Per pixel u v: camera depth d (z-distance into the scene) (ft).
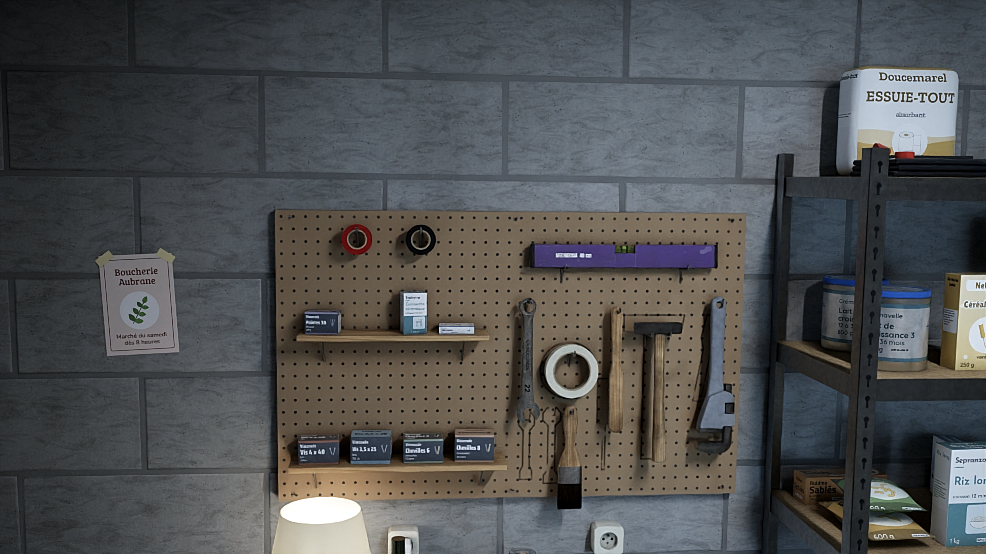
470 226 6.706
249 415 6.811
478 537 7.056
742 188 6.944
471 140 6.741
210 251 6.664
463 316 6.771
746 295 7.032
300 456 6.540
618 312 6.671
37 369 6.648
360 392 6.766
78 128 6.500
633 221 6.802
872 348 5.683
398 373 6.775
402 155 6.711
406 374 6.780
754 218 6.975
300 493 6.807
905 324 5.879
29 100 6.454
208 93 6.549
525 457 6.921
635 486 7.016
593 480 6.983
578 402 6.910
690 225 6.841
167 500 6.828
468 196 6.778
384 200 6.736
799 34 6.856
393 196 6.733
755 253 7.004
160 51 6.493
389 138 6.691
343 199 6.705
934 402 7.247
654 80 6.809
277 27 6.542
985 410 7.290
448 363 6.798
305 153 6.652
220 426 6.802
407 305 6.510
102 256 6.599
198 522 6.865
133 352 6.688
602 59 6.758
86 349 6.662
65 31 6.431
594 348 6.878
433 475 6.876
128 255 6.614
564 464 6.801
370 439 6.575
